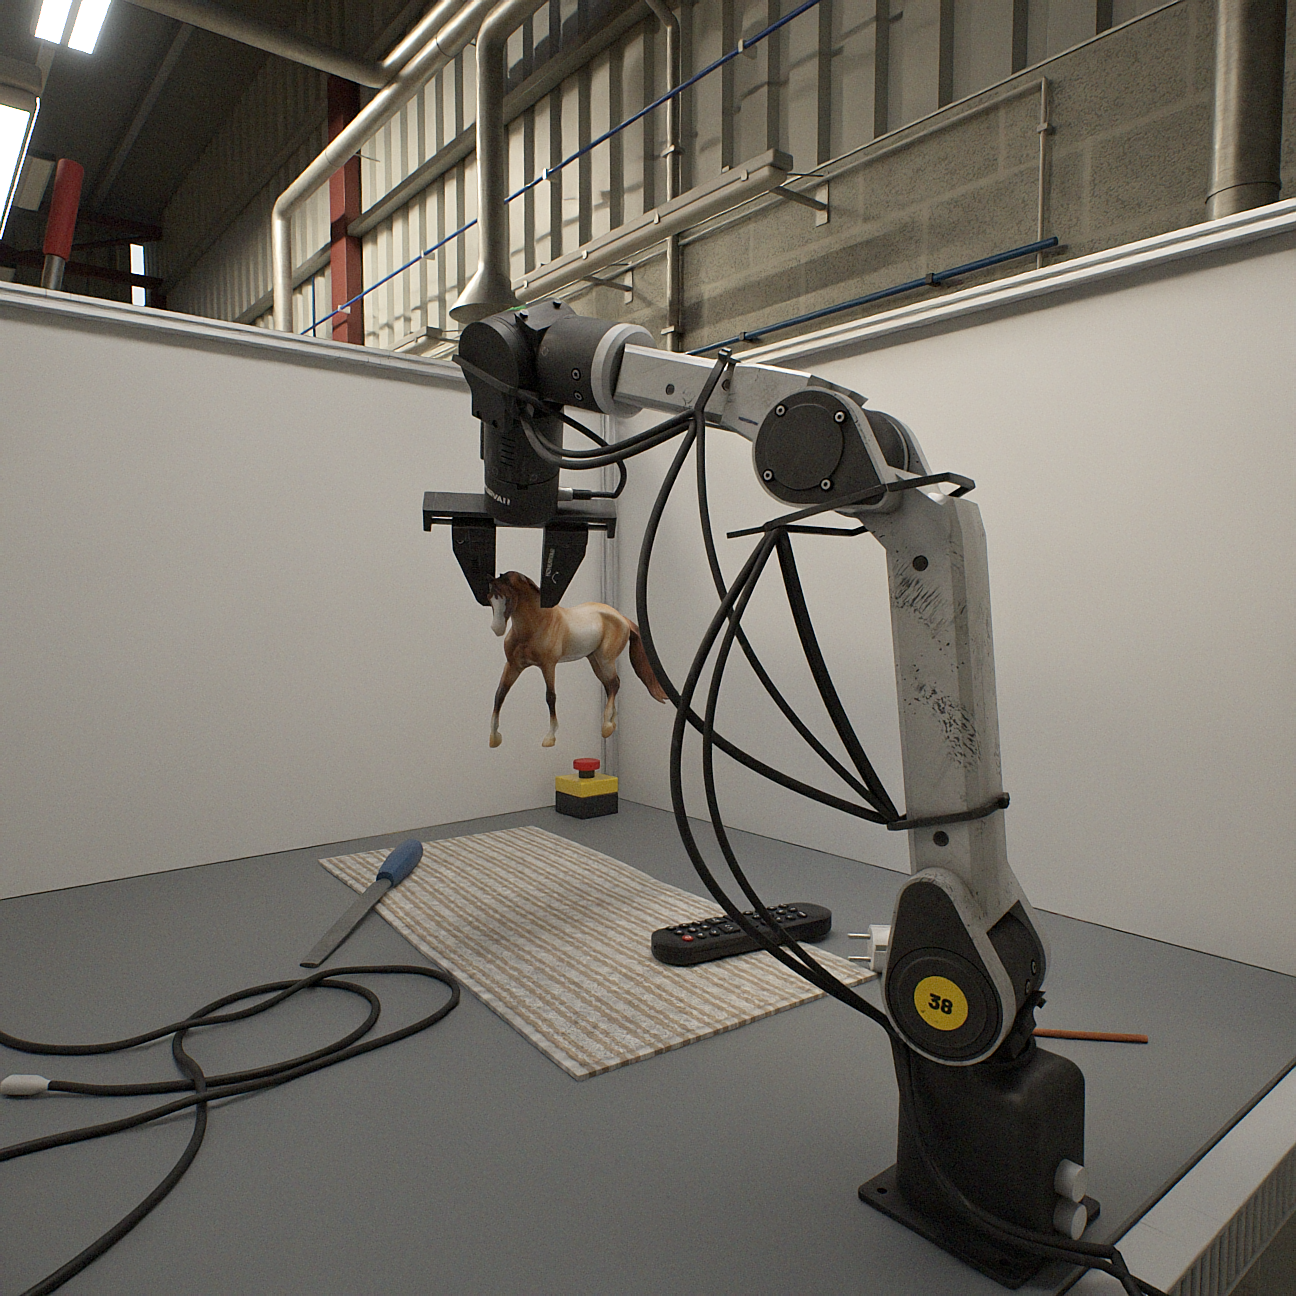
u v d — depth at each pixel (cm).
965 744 46.2
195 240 1002.5
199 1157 53.5
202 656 110.9
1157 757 86.8
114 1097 60.0
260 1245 46.3
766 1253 45.7
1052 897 95.1
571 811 136.8
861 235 307.4
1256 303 79.1
